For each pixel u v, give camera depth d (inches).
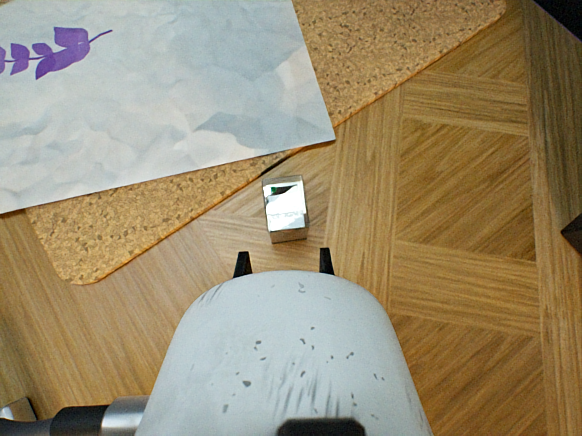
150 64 7.61
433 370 5.99
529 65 8.07
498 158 7.30
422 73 7.94
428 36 8.07
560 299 6.41
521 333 6.21
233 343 2.64
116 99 7.32
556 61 8.13
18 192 6.60
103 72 7.52
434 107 7.66
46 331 6.06
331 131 7.14
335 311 2.95
